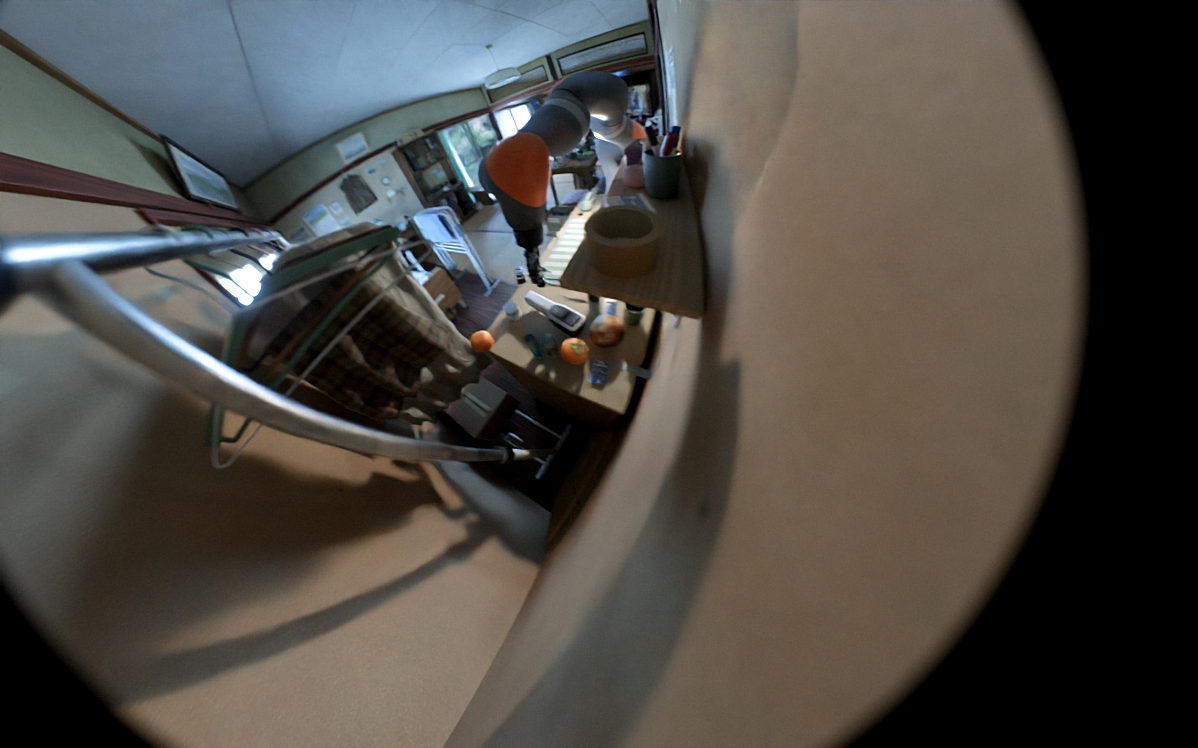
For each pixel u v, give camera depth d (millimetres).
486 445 1045
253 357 276
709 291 160
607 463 407
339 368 348
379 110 2226
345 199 2395
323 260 200
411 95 2308
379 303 384
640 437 236
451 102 3188
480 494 553
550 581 145
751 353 66
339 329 334
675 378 197
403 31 855
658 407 219
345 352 338
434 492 428
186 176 350
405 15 702
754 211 81
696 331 175
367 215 2705
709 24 83
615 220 265
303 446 265
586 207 1022
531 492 767
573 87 401
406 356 474
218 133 561
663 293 191
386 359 427
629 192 365
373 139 2433
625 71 3103
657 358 392
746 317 80
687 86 248
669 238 240
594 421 709
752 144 74
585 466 553
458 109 3349
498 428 984
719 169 146
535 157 328
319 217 2175
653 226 201
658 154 286
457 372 727
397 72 1434
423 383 610
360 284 246
